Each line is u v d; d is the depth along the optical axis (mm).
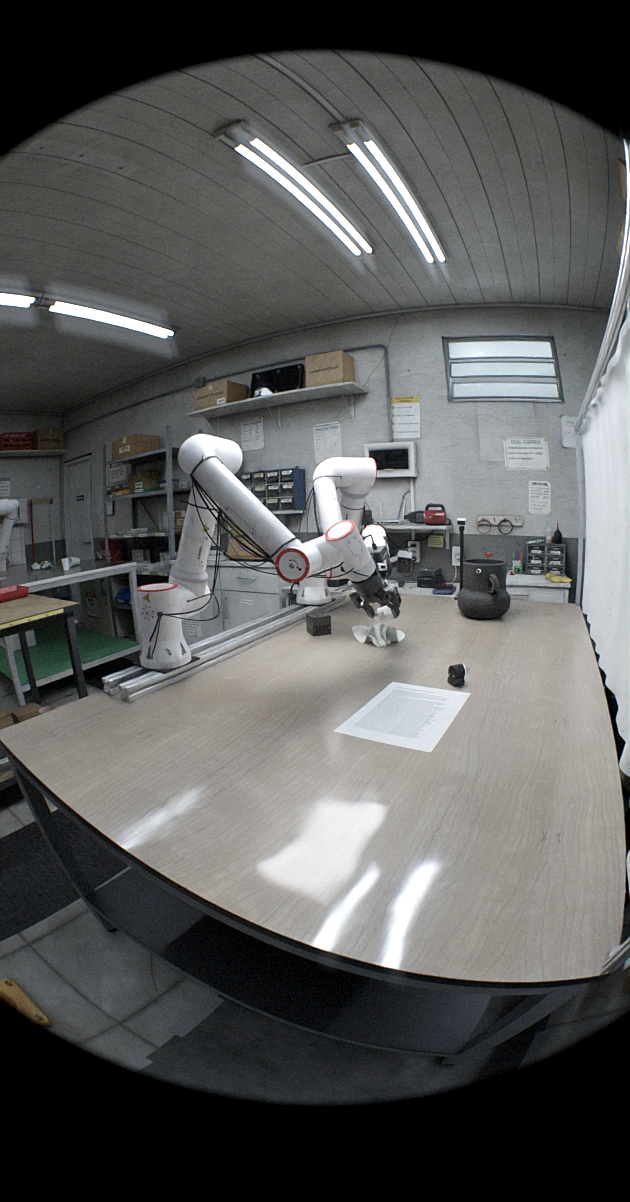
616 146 335
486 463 2613
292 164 981
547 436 2399
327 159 969
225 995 567
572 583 2482
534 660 1187
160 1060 295
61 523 4705
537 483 2486
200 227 1438
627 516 837
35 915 784
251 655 1366
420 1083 251
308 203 1266
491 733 808
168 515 3297
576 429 1680
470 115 544
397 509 2926
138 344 2892
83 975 590
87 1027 330
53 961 593
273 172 1007
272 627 1547
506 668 1150
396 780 683
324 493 1581
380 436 2888
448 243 1639
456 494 2736
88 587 3930
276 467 3272
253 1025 558
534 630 1480
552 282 1834
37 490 4314
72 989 496
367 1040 405
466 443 2646
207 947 722
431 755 754
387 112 622
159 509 3875
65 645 3249
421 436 2767
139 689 1029
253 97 508
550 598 2176
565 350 2208
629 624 817
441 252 1709
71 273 1527
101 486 4240
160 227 1356
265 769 731
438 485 2777
